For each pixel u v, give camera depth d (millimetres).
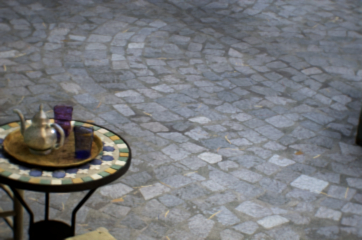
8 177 2959
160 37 5896
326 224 4020
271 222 3995
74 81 5174
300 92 5281
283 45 5940
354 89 5393
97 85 5143
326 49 5935
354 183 4367
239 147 4610
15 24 5899
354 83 5465
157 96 5078
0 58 5385
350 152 4652
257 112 4993
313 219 4049
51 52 5523
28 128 3092
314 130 4851
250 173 4373
